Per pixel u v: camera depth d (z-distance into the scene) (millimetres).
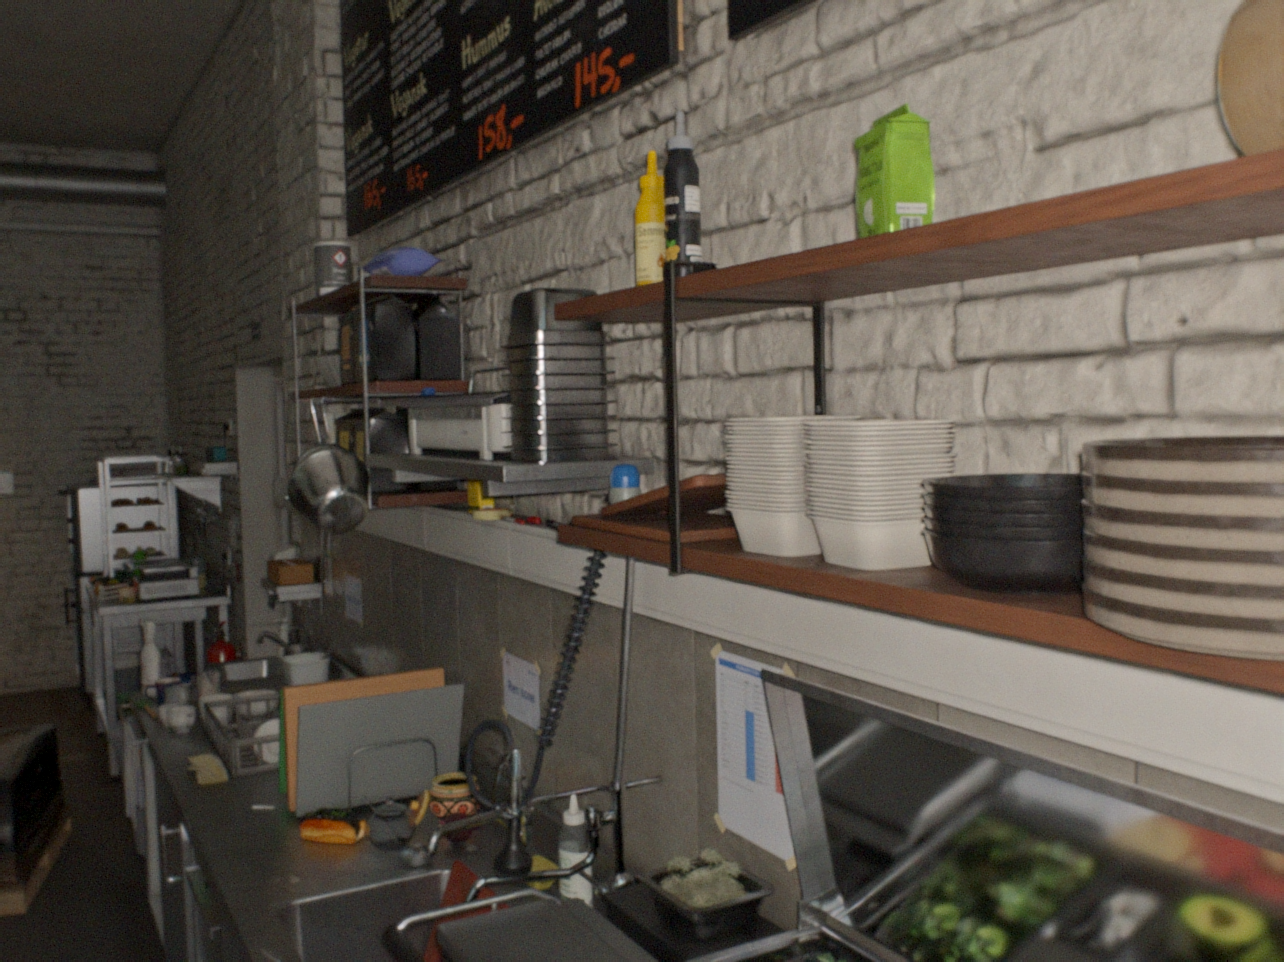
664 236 1740
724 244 1890
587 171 2315
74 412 8069
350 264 3499
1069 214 978
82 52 5946
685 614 1933
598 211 2278
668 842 2129
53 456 8018
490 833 2680
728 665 1920
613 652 2288
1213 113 1126
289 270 4150
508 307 2703
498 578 2810
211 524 6827
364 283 2853
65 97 6765
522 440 2095
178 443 7962
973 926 1380
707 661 1980
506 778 2794
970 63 1404
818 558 1418
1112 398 1246
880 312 1578
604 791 2352
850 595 1258
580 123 2342
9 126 7384
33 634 7996
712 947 1729
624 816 2280
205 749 3408
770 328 1797
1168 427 1197
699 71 1932
